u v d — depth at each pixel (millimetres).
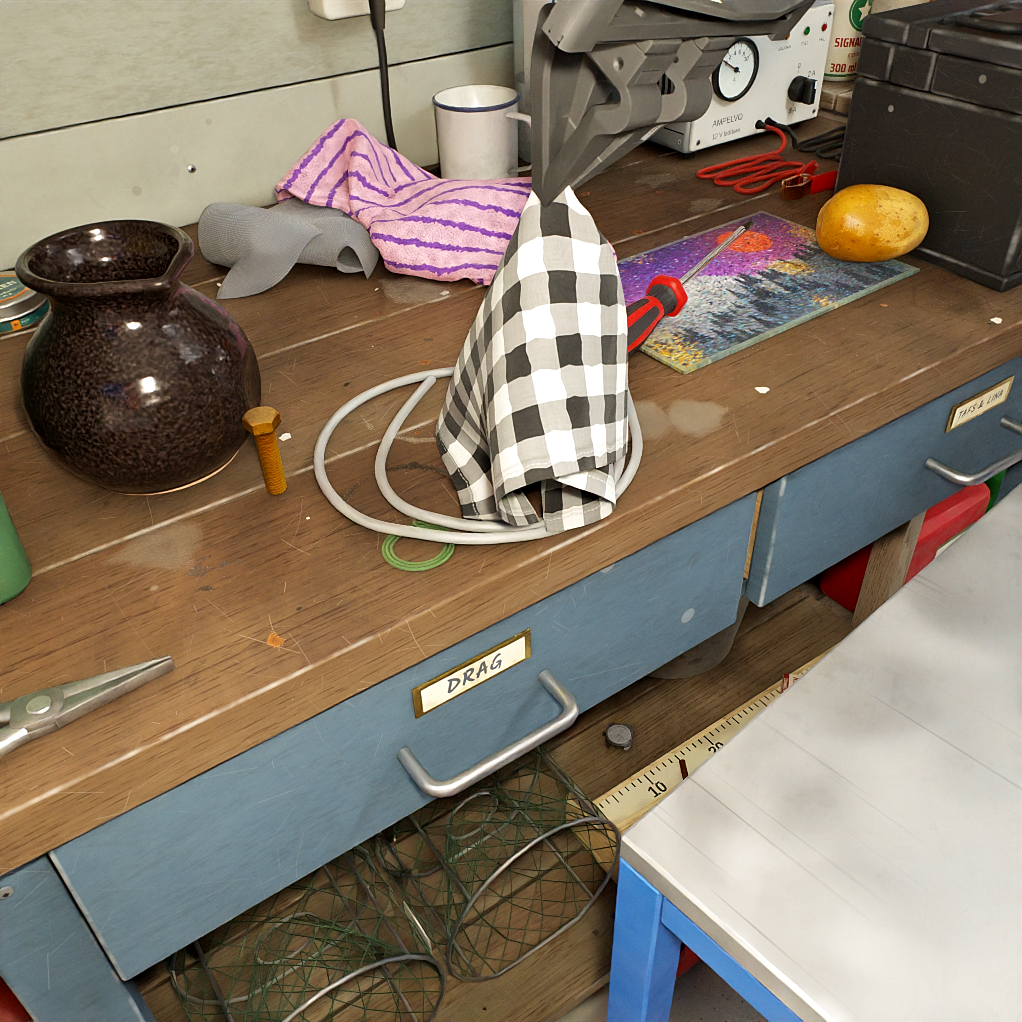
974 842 399
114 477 528
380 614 474
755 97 996
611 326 431
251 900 531
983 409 758
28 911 462
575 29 284
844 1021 344
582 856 1083
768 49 973
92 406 501
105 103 801
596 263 416
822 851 397
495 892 1021
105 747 413
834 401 618
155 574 502
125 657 455
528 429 410
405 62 941
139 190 851
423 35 931
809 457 617
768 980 365
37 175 798
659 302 678
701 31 333
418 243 761
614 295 429
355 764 524
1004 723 447
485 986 971
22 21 739
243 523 535
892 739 441
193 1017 954
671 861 396
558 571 522
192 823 472
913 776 425
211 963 997
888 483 730
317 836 536
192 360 516
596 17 283
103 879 456
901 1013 345
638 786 1138
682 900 389
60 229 830
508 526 513
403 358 679
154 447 516
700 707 1249
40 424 518
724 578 657
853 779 425
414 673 513
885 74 752
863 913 376
